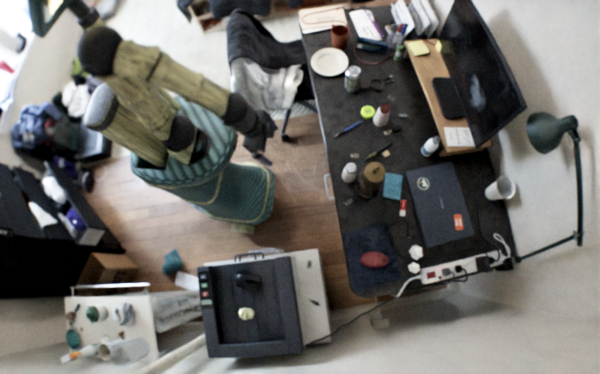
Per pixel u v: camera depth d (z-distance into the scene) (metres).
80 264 1.502
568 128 0.513
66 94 2.037
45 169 2.052
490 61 0.672
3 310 0.992
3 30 1.540
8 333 0.915
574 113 0.538
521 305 0.868
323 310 1.048
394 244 0.967
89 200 2.032
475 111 0.821
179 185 0.900
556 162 0.646
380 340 0.982
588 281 0.534
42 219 1.237
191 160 0.878
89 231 1.481
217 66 2.180
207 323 0.906
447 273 0.859
